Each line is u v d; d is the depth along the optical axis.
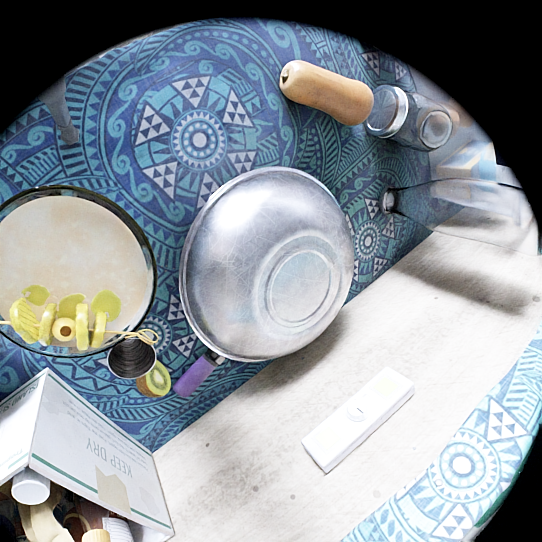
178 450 0.441
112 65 0.222
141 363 0.298
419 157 0.455
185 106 0.272
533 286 0.358
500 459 0.209
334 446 0.314
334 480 0.312
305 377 0.440
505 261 0.419
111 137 0.256
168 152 0.287
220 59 0.264
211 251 0.295
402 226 0.508
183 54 0.247
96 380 0.358
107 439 0.348
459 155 0.463
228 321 0.324
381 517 0.224
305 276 0.333
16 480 0.209
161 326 0.370
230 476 0.371
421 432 0.306
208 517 0.340
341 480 0.308
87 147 0.250
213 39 0.250
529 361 0.253
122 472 0.328
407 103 0.311
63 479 0.225
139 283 0.195
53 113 0.146
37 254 0.158
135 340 0.321
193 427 0.464
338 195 0.410
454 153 0.477
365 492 0.288
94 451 0.302
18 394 0.300
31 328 0.160
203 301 0.318
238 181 0.303
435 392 0.331
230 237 0.289
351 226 0.448
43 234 0.155
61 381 0.332
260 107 0.307
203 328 0.350
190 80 0.263
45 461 0.219
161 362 0.393
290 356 0.487
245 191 0.295
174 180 0.302
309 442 0.331
